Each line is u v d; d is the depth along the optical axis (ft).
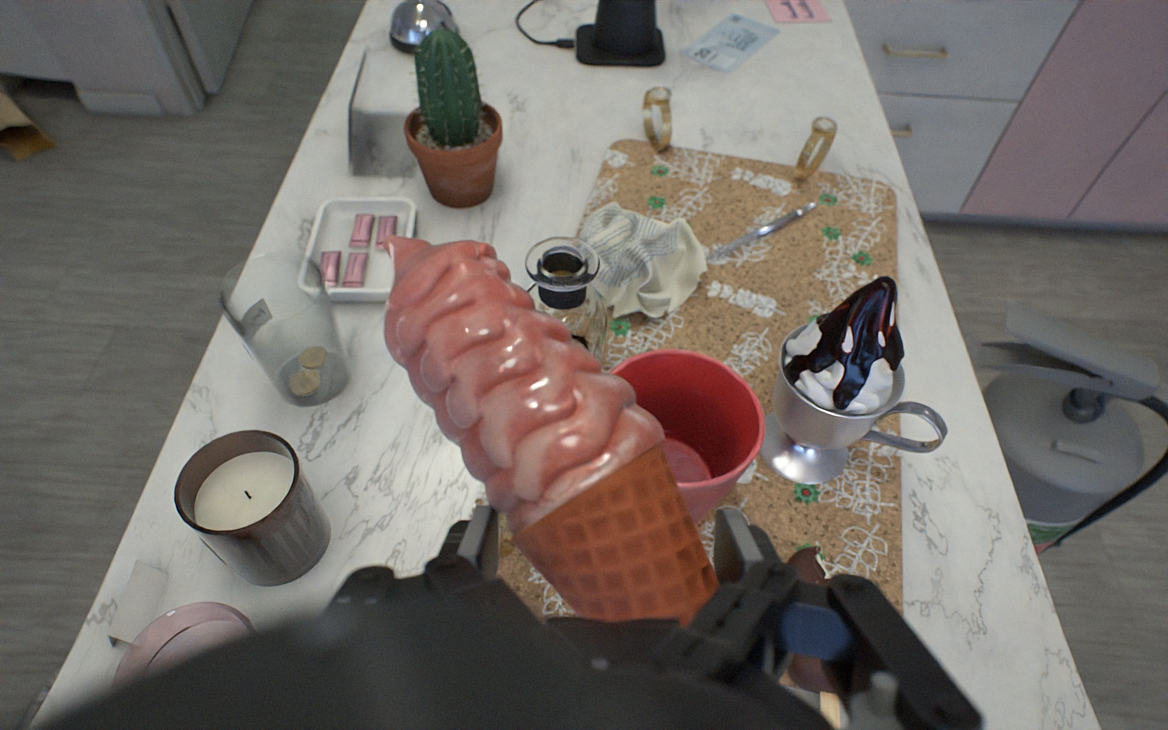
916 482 1.789
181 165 7.050
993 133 5.828
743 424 1.567
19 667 4.260
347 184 2.406
